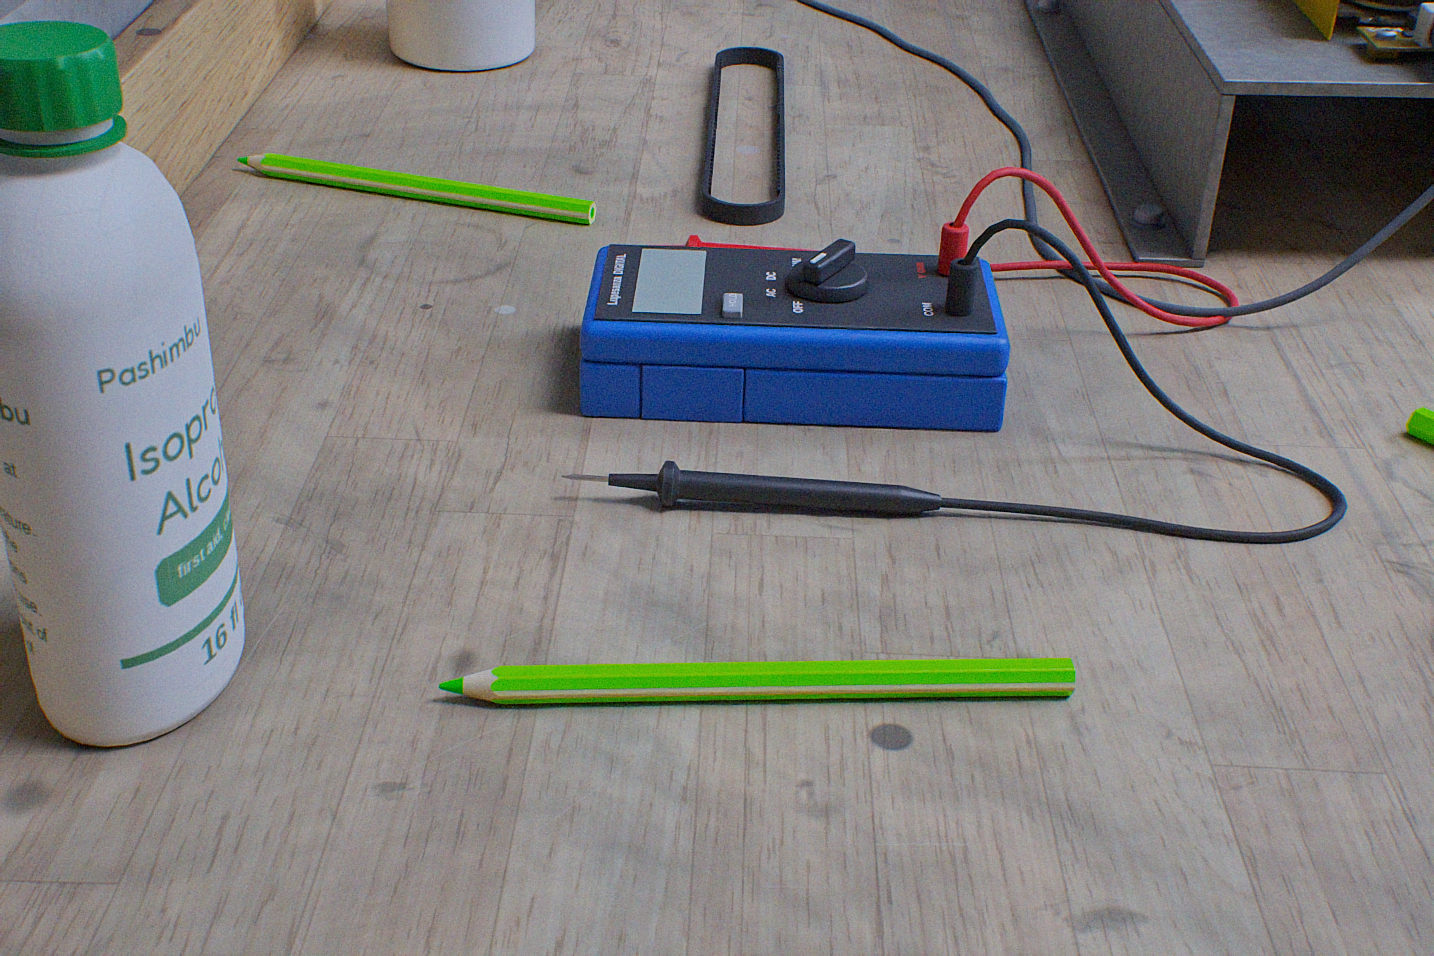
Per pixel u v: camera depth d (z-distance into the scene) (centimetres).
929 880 43.3
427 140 87.7
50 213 40.7
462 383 65.4
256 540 55.9
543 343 68.5
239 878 42.9
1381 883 43.8
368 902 42.3
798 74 98.2
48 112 40.4
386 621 52.2
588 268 74.8
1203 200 74.6
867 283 64.0
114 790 45.6
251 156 82.9
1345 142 90.0
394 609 52.8
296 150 85.9
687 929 41.7
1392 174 86.2
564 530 56.8
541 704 49.0
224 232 77.0
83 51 40.5
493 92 94.3
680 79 97.0
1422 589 55.0
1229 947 41.7
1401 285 74.9
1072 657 51.4
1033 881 43.4
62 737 47.4
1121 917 42.5
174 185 79.1
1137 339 69.9
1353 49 75.7
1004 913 42.4
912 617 53.0
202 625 47.1
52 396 41.6
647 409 63.1
